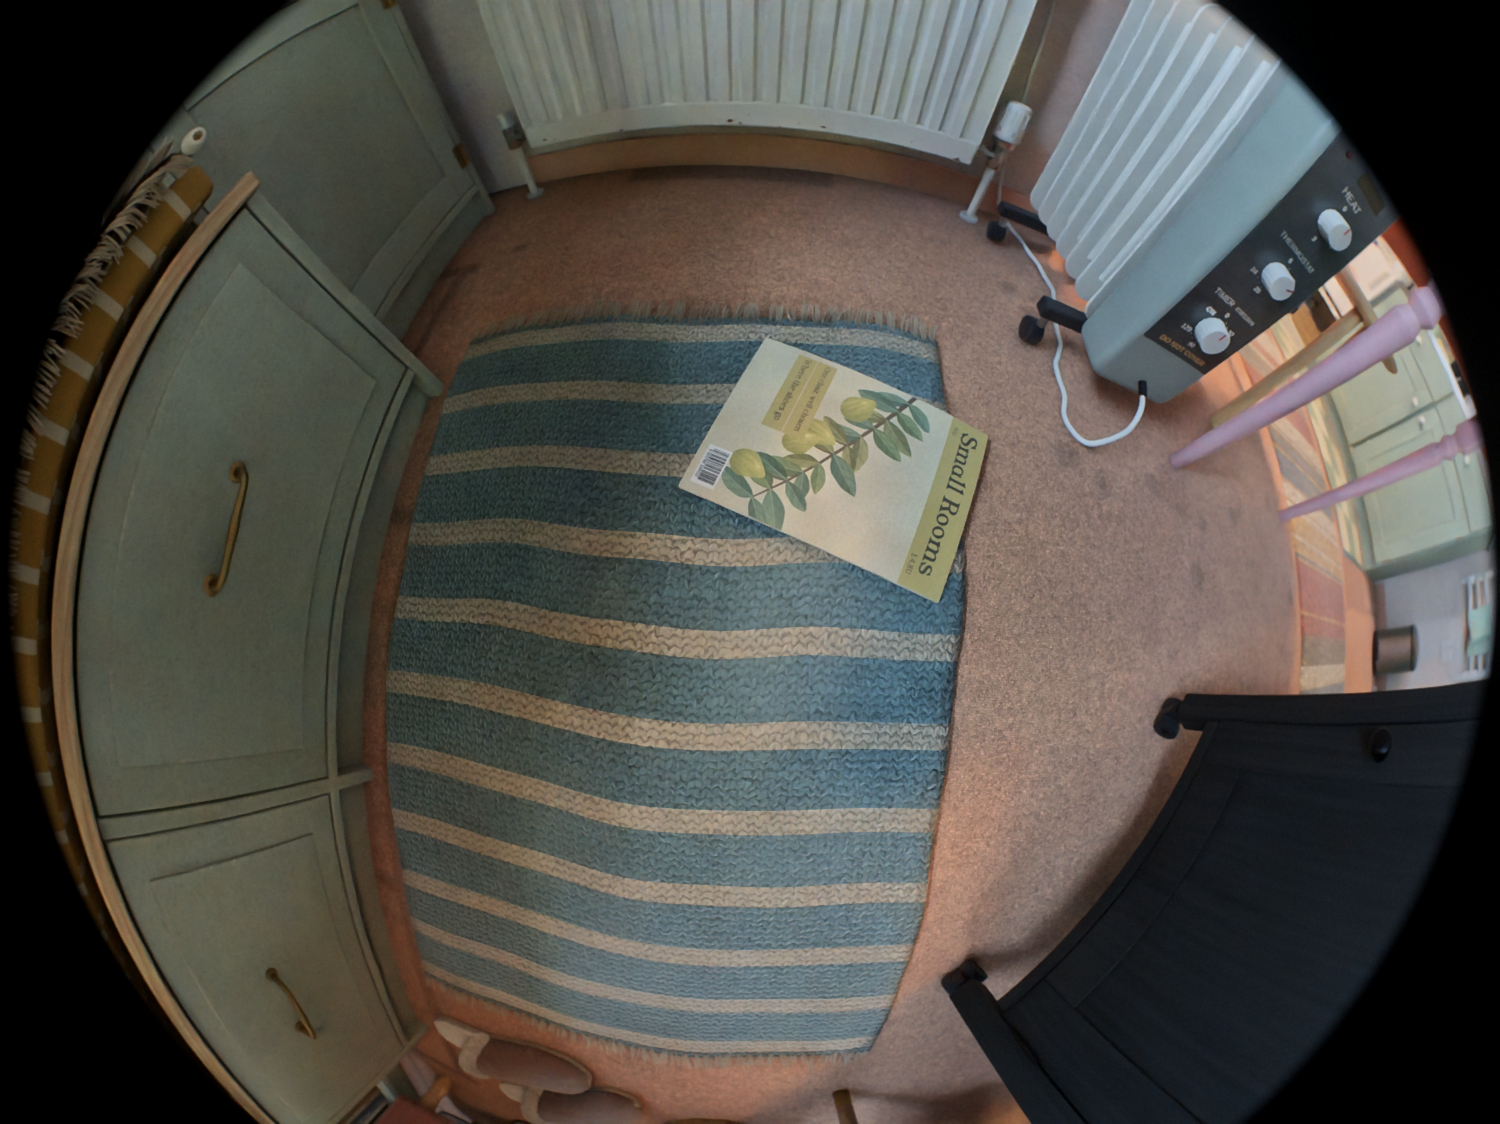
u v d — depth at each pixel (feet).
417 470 1.397
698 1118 0.856
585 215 1.669
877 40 0.703
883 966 1.056
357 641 1.213
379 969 0.849
